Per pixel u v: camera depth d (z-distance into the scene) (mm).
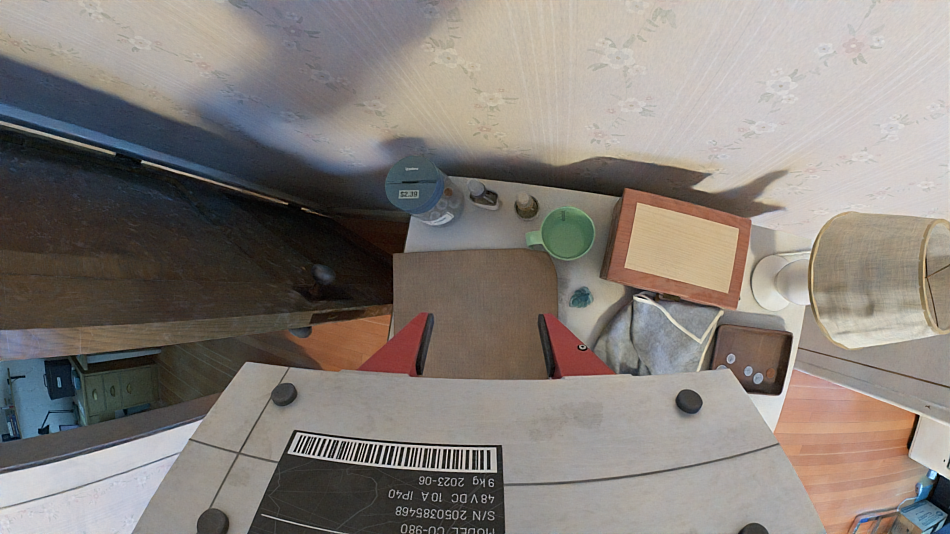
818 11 115
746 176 432
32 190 253
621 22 216
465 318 623
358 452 54
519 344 592
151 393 2137
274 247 734
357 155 678
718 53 211
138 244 375
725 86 251
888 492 676
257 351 1799
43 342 152
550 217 534
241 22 243
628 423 57
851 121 199
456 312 631
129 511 586
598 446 54
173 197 636
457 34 271
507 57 299
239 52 296
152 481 698
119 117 434
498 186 624
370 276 977
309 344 1677
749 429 51
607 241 554
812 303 281
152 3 181
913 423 680
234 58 308
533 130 462
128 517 575
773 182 418
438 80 360
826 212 445
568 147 500
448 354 632
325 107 452
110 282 266
